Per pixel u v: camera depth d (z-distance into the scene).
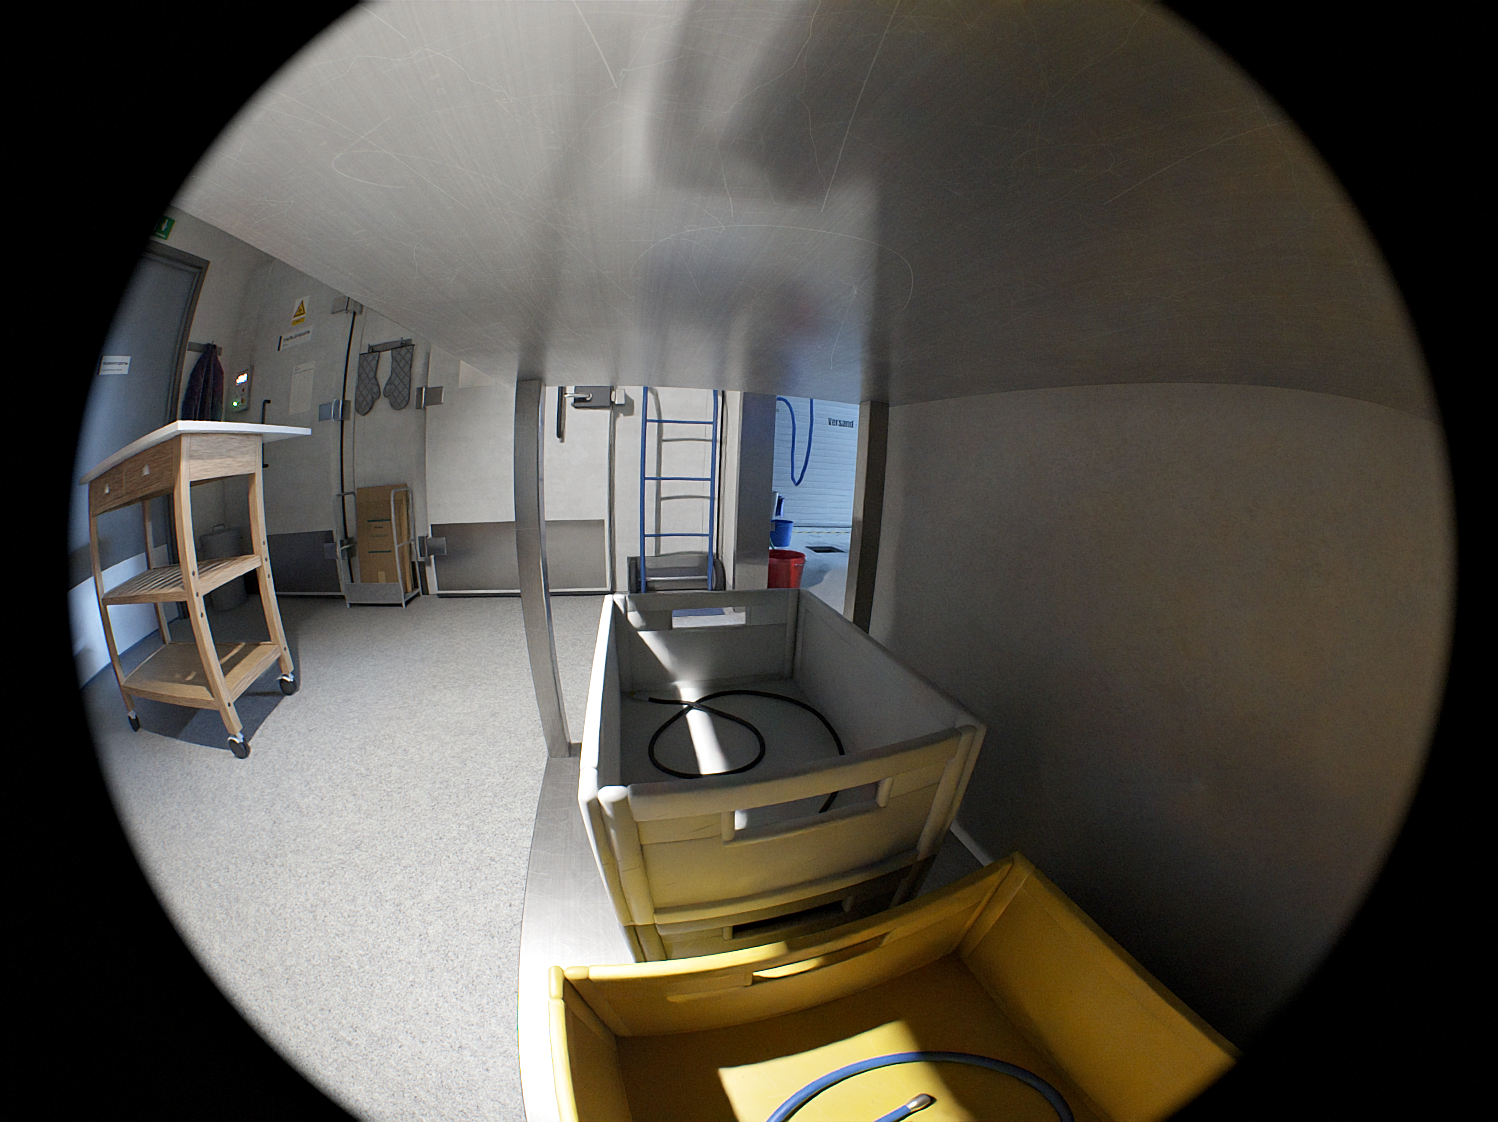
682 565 2.361
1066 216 0.109
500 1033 0.243
